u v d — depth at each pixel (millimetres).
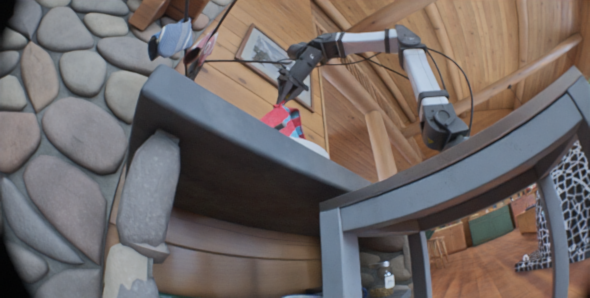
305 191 337
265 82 1087
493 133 139
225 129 204
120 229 108
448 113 304
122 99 404
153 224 131
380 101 3725
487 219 3901
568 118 69
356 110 2780
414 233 414
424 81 381
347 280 204
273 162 249
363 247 736
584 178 309
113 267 85
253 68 1021
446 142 313
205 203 416
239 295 484
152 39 350
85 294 124
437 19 3289
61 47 227
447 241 4453
